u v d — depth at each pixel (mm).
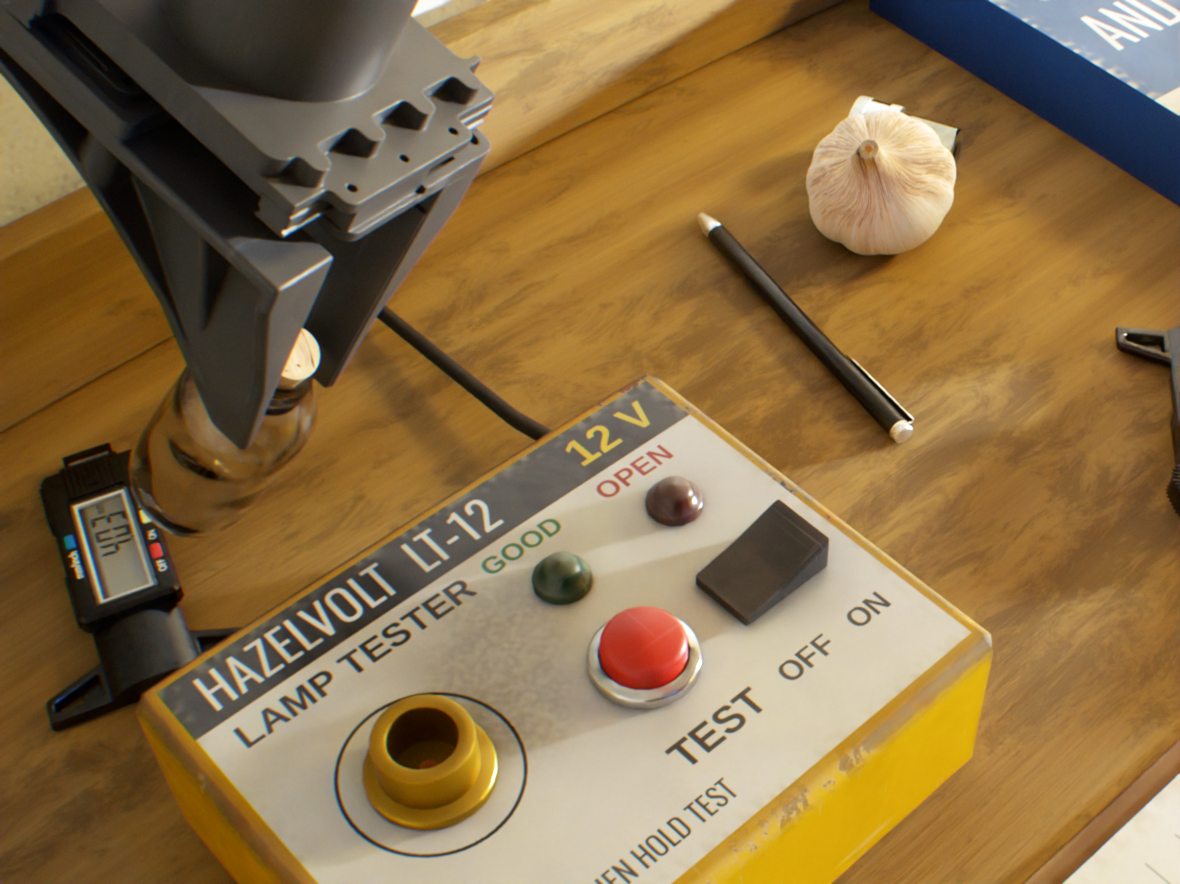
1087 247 684
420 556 451
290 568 518
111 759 460
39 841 437
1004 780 499
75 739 462
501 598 445
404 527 458
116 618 482
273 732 405
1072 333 646
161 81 338
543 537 462
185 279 384
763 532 462
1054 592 554
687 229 661
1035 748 509
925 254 668
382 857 386
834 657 447
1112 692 528
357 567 446
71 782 452
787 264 653
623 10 679
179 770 402
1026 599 550
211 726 404
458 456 562
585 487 477
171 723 403
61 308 533
